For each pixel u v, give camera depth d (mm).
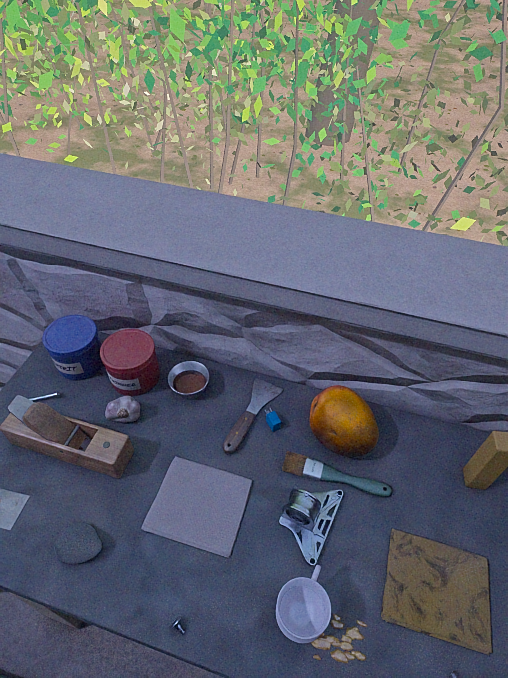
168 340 1081
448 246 908
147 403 999
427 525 833
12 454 916
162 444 934
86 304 1089
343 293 814
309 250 894
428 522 836
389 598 748
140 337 992
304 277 841
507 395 880
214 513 837
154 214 969
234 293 881
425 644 712
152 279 921
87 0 1582
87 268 992
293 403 1004
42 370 1055
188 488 868
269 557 793
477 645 708
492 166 2002
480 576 771
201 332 1031
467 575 772
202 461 911
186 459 911
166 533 813
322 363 980
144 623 726
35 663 1345
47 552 795
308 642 676
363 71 3172
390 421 976
